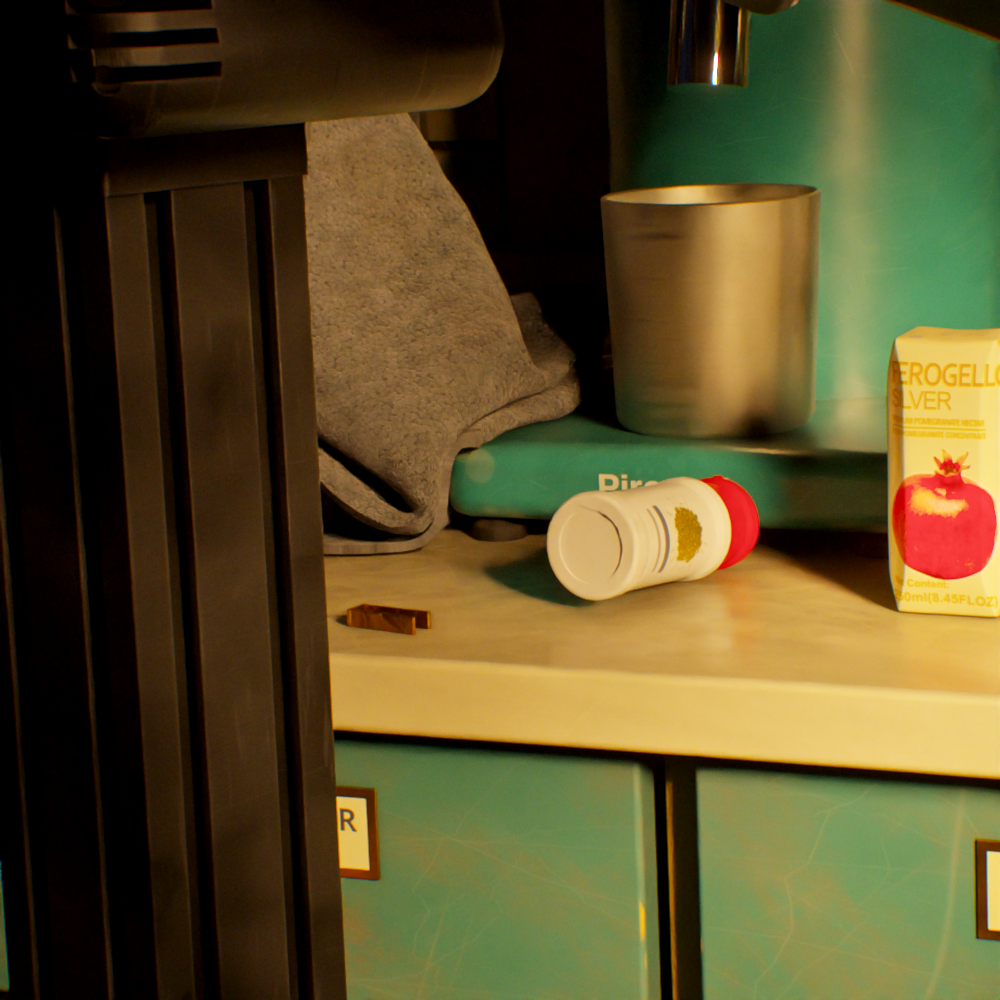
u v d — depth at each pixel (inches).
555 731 39.55
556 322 50.98
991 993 38.77
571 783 40.50
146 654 25.98
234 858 27.05
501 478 47.21
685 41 46.65
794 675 38.49
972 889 38.57
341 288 47.49
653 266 46.32
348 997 42.60
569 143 63.61
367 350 46.95
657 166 50.80
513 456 47.13
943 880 38.70
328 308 47.32
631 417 47.47
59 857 27.30
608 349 60.01
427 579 45.22
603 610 42.64
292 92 24.16
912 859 38.80
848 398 50.22
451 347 46.80
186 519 26.27
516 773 40.80
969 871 38.53
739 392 46.50
